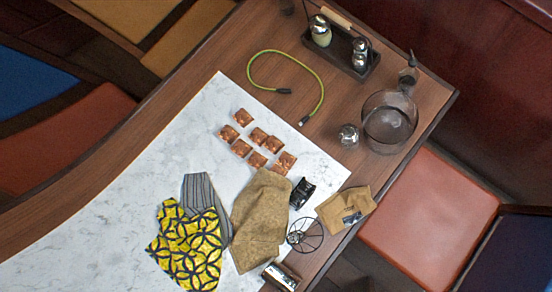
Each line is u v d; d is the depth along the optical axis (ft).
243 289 2.820
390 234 3.827
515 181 4.846
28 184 3.856
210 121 3.126
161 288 2.805
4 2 5.164
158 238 2.872
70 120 4.017
